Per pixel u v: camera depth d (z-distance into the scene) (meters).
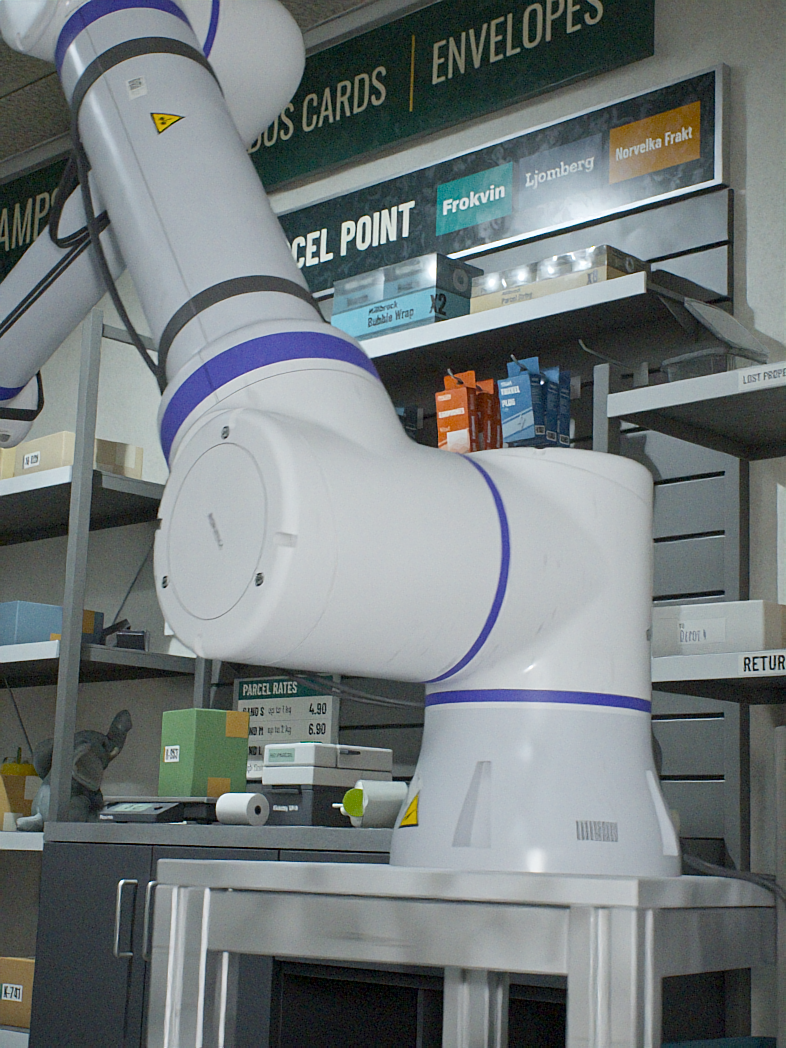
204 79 1.380
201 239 1.245
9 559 4.449
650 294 2.948
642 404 2.613
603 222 3.244
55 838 3.427
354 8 3.810
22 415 1.940
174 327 1.220
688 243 3.071
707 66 3.131
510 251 3.367
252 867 1.083
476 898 1.008
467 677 1.180
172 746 3.477
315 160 3.783
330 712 3.507
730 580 2.881
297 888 1.065
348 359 1.169
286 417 1.098
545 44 3.358
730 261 3.012
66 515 4.155
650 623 1.236
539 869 1.131
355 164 3.755
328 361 1.155
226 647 1.072
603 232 3.211
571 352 3.220
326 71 3.803
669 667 2.506
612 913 0.967
